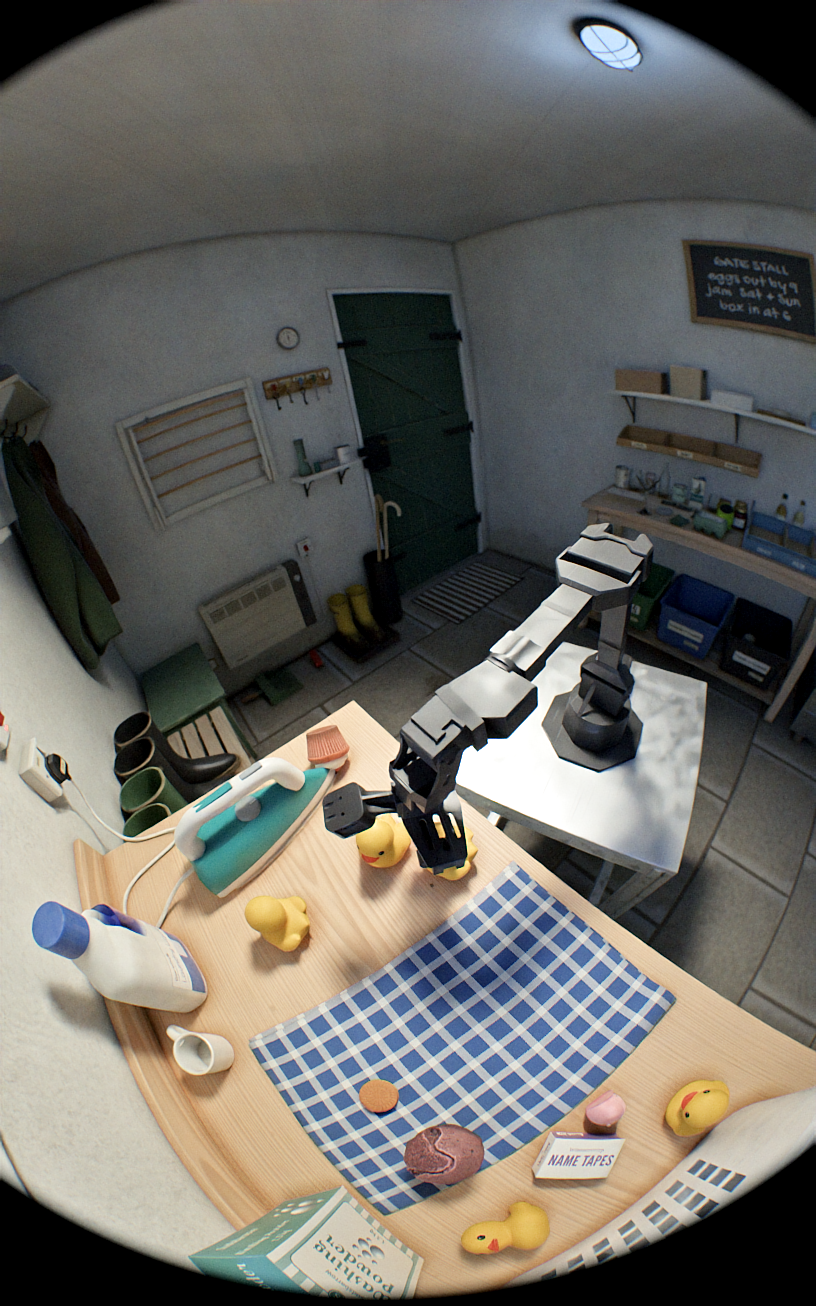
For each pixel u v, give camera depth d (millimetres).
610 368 1591
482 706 327
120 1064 196
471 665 2086
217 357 1423
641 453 1728
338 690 2117
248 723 2022
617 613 509
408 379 2065
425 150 678
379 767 639
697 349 1160
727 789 1149
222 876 460
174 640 1867
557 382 1894
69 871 427
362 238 1467
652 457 1687
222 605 1857
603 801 580
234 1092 229
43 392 1023
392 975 364
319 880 489
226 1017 322
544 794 623
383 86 320
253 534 1922
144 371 1261
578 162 643
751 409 1018
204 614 1818
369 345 1825
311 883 487
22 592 784
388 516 2431
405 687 2045
